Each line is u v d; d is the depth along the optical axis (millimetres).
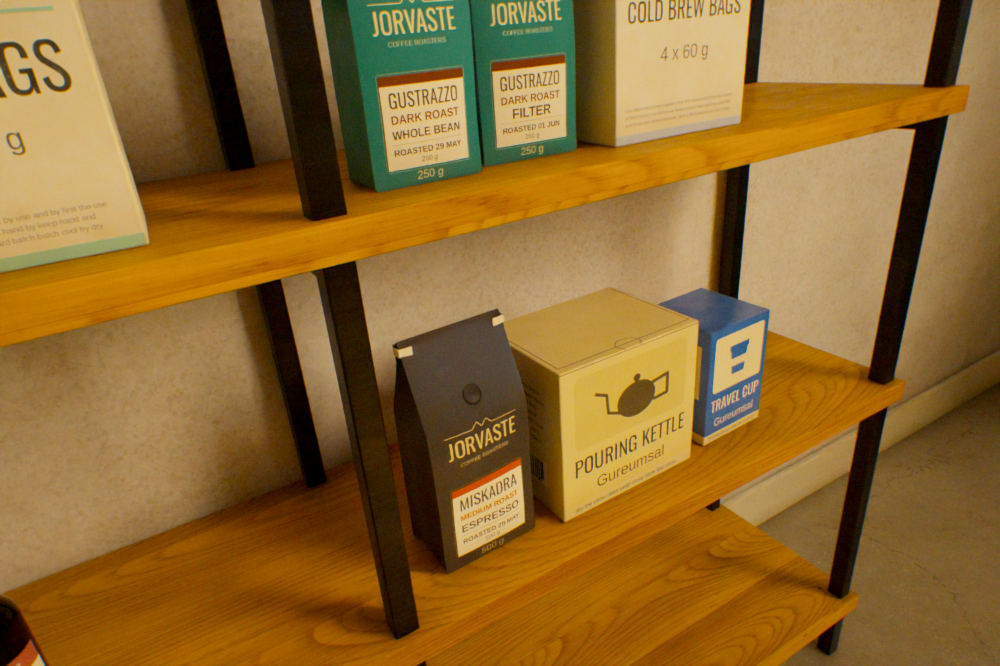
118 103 624
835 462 1577
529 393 719
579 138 639
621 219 996
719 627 1088
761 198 1145
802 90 863
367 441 522
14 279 378
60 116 377
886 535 1428
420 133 502
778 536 1453
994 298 1770
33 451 687
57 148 382
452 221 481
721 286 1148
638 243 1031
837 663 1163
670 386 754
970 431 1736
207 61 622
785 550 1228
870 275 1411
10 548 707
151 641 635
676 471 802
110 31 603
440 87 497
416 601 652
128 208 409
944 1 744
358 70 467
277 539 753
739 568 1199
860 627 1225
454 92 505
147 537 781
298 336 794
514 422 659
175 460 768
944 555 1364
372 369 502
